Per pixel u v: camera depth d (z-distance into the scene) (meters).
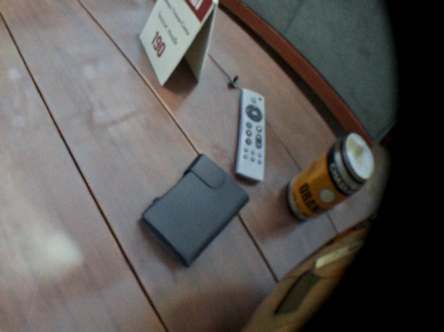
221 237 0.255
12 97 0.366
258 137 0.321
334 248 0.102
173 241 0.234
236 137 0.335
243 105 0.355
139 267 0.241
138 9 0.498
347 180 0.181
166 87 0.385
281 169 0.303
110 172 0.306
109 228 0.273
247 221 0.264
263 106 0.355
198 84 0.391
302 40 0.835
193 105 0.367
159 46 0.392
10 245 0.253
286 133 0.339
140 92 0.378
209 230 0.236
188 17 0.330
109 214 0.276
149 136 0.336
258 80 0.402
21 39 0.435
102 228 0.267
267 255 0.234
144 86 0.384
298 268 0.127
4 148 0.320
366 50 0.582
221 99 0.375
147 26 0.423
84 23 0.464
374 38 0.537
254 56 0.439
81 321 0.207
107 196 0.289
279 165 0.307
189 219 0.246
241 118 0.345
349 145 0.194
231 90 0.386
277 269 0.221
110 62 0.410
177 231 0.240
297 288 0.104
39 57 0.412
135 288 0.227
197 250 0.225
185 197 0.264
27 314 0.209
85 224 0.269
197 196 0.263
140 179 0.301
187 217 0.248
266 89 0.391
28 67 0.400
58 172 0.305
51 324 0.204
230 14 1.322
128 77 0.393
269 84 0.398
